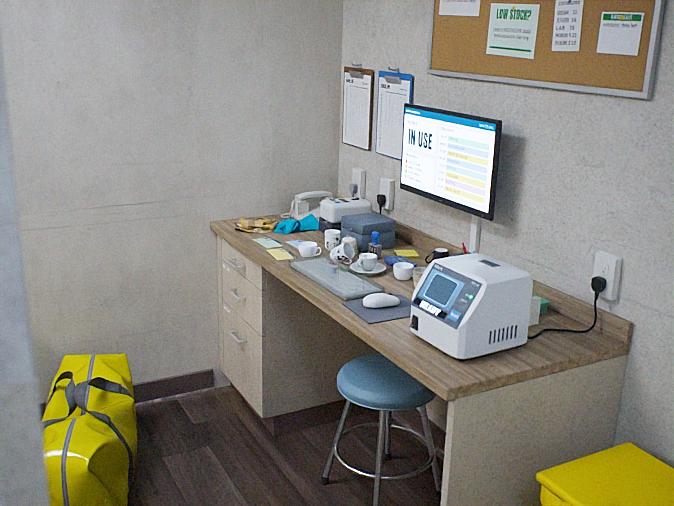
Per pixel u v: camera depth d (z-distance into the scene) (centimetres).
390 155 285.4
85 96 268.3
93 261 285.8
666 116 178.4
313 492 255.8
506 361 183.0
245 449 280.5
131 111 277.5
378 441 236.5
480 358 184.3
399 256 258.1
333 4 304.4
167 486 257.0
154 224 293.4
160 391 313.2
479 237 246.1
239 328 295.4
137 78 275.3
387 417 266.1
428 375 174.7
